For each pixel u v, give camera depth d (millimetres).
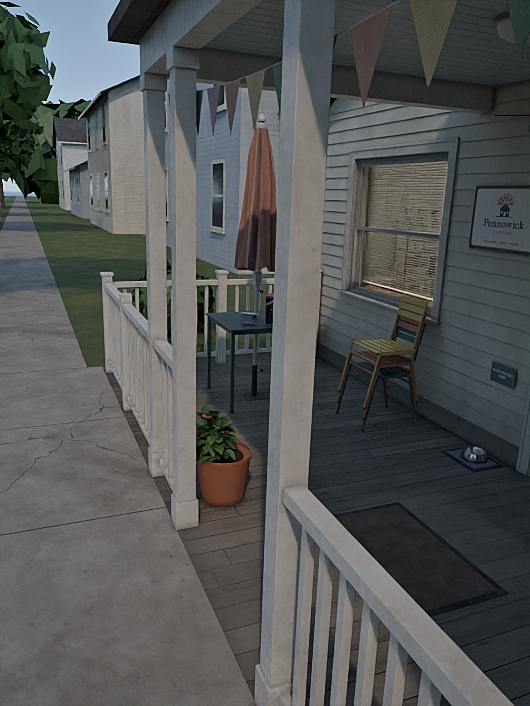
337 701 1588
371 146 5411
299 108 1489
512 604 2665
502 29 2475
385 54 3196
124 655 2292
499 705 1034
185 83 2591
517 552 3065
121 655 2291
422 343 4920
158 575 2778
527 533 3246
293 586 1894
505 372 4045
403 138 4960
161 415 3655
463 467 4029
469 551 3059
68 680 2166
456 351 4523
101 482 3643
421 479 3833
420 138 4749
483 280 4204
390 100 3698
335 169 6064
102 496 3477
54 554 2909
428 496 3615
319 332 6647
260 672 2032
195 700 2100
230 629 2449
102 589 2667
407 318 4794
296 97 1480
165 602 2597
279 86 1848
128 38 3152
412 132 4832
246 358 6533
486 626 2520
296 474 1782
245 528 3196
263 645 2005
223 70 3260
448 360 4620
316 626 1670
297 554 1865
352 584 1412
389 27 2695
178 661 2272
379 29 1328
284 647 1947
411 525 3275
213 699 2107
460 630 2491
